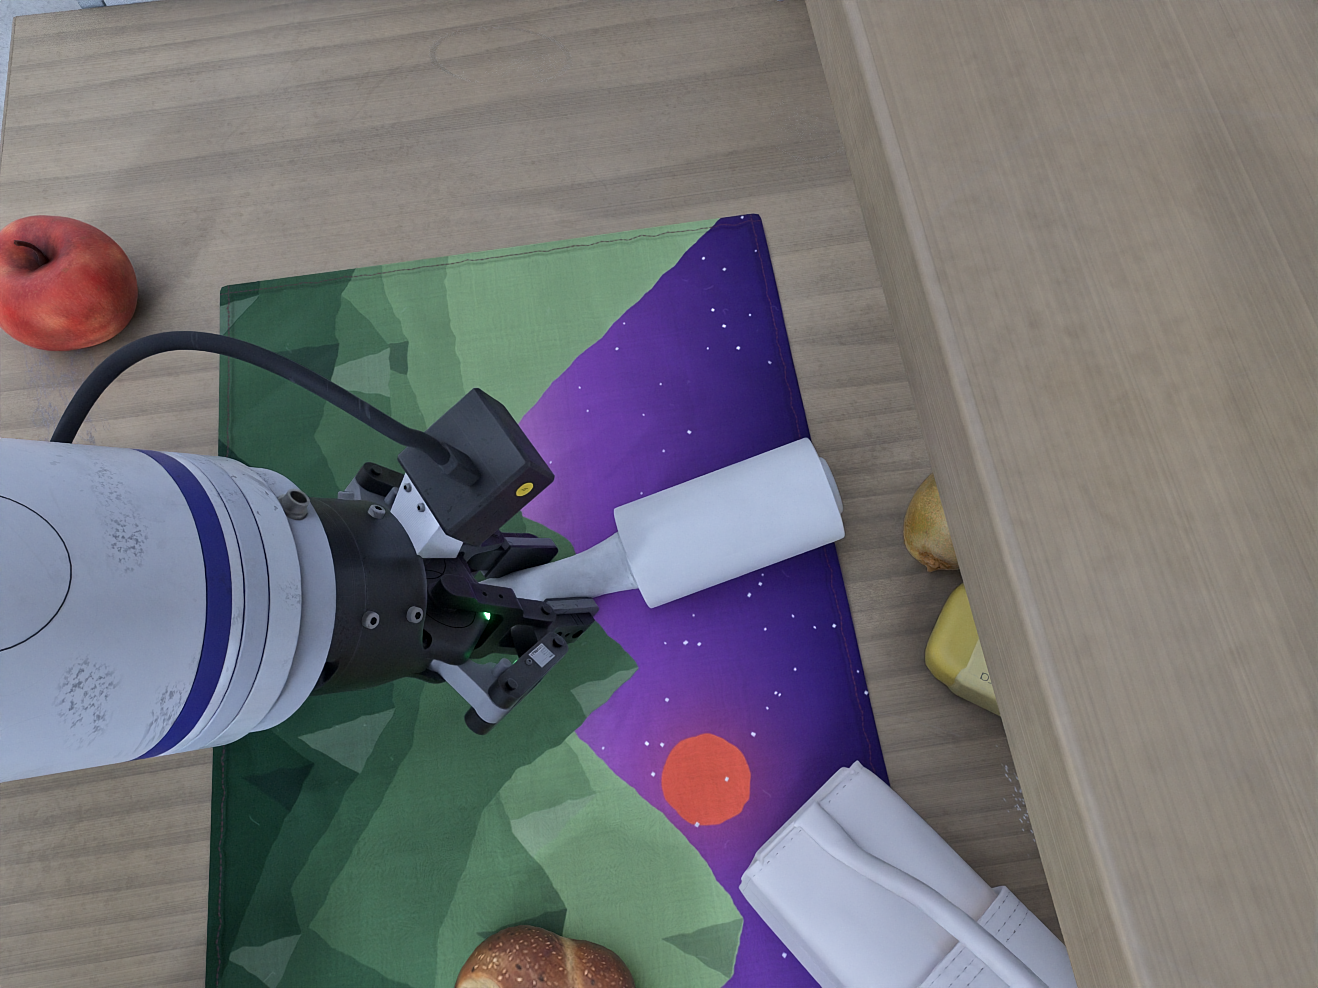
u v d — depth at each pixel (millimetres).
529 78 695
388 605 400
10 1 1194
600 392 602
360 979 486
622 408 598
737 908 494
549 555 545
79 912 501
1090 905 126
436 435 413
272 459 590
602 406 599
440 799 516
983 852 502
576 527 570
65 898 503
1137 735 127
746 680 536
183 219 656
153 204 661
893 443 587
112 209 660
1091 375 146
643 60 699
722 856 503
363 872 504
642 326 619
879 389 600
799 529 508
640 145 672
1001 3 173
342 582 384
